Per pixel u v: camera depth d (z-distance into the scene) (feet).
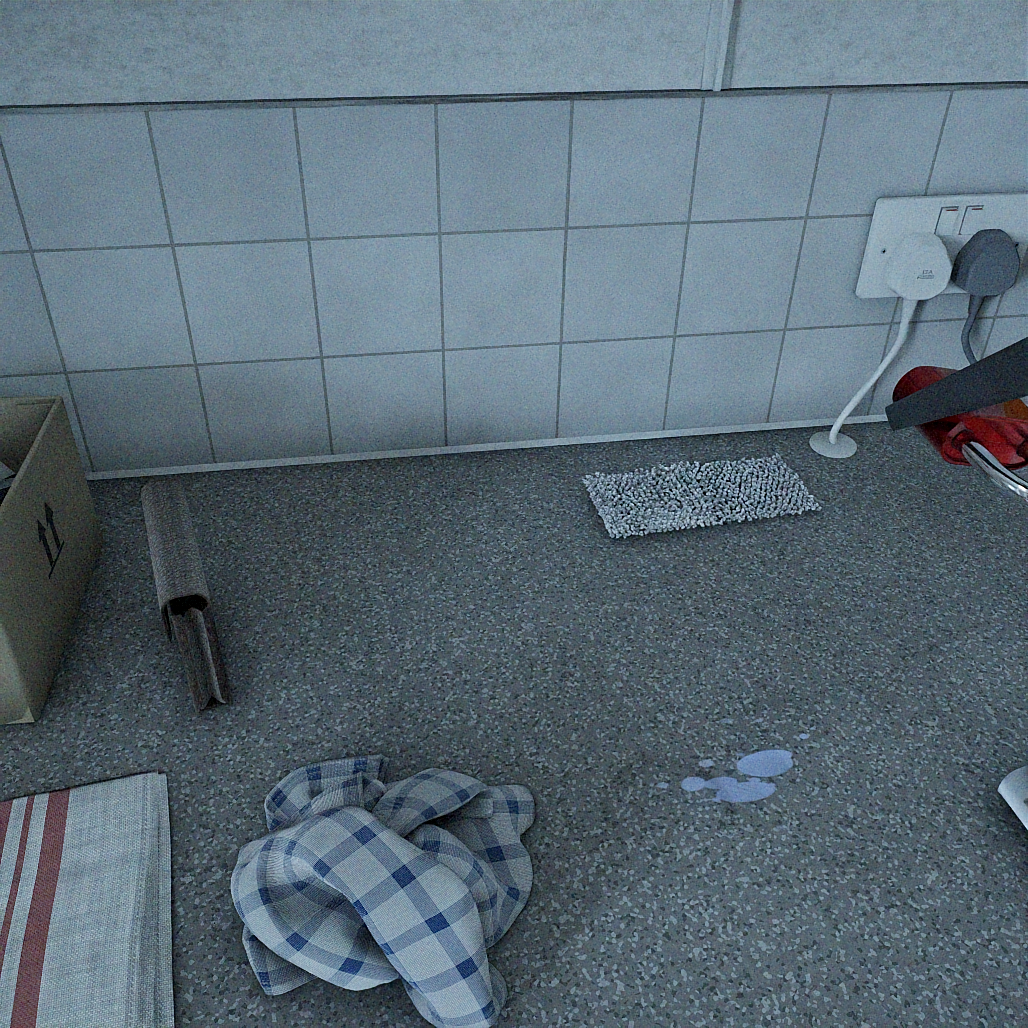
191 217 2.412
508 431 2.918
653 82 2.426
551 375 2.831
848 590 2.452
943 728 2.098
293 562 2.505
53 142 2.265
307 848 1.623
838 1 2.385
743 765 2.006
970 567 2.532
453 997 1.516
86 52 2.193
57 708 2.103
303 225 2.467
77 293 2.476
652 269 2.689
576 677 2.200
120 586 2.420
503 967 1.660
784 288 2.787
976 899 1.776
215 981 1.633
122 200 2.364
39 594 2.108
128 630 2.297
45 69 2.200
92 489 2.745
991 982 1.653
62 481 2.279
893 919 1.742
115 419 2.694
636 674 2.210
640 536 2.614
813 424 3.071
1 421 2.324
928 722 2.110
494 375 2.802
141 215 2.391
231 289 2.534
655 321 2.783
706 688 2.179
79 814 1.861
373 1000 1.612
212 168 2.354
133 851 1.799
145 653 2.238
